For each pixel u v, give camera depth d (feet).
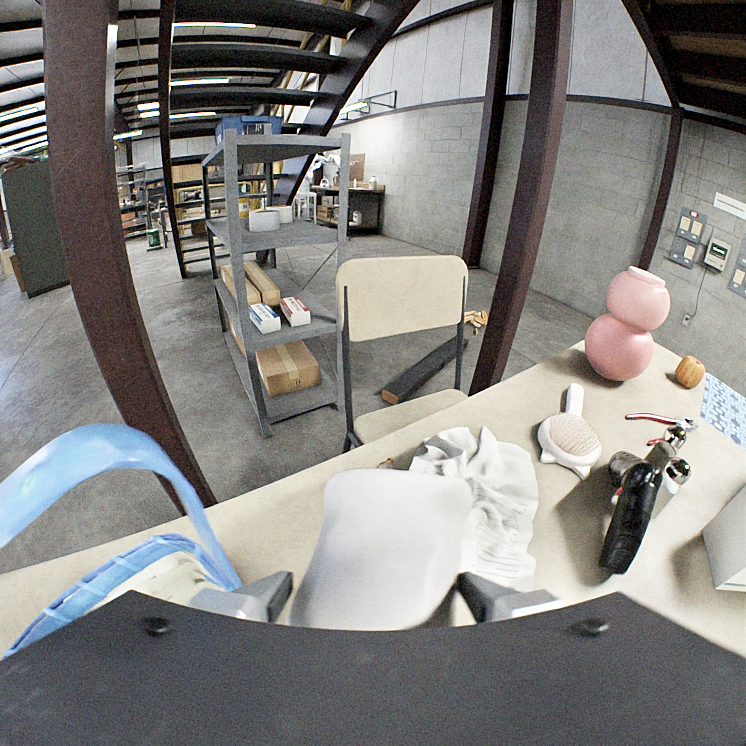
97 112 0.765
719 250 5.537
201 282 10.046
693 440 1.339
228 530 0.857
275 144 2.528
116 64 13.307
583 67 6.836
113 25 0.582
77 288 1.145
